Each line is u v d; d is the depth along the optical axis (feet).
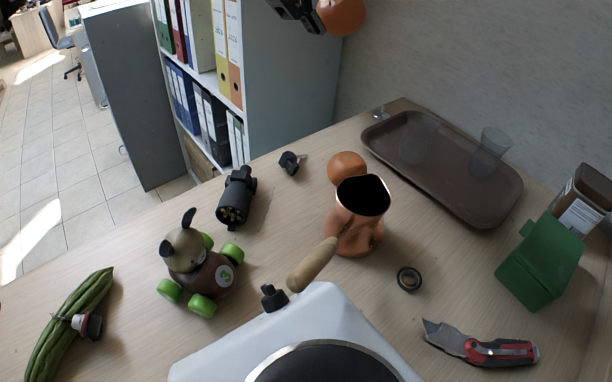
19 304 0.914
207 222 1.324
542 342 0.938
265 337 0.806
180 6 2.763
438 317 1.046
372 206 1.301
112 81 3.722
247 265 1.183
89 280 0.948
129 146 4.535
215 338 0.959
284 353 0.760
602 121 1.219
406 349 0.958
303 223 1.355
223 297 1.075
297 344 0.783
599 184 1.128
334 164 1.440
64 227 4.563
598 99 1.194
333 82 2.812
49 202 4.938
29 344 0.811
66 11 8.032
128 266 1.125
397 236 1.326
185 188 5.461
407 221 1.392
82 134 6.592
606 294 1.019
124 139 4.398
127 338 0.914
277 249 1.248
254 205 1.415
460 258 1.247
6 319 0.853
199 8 2.558
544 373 0.843
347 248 1.176
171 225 1.297
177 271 0.937
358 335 0.822
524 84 1.541
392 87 2.416
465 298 1.103
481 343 0.901
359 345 0.787
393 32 2.144
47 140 6.385
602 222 1.399
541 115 1.531
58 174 5.517
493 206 1.477
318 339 0.798
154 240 1.231
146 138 4.676
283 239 1.286
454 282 1.158
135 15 3.375
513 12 1.383
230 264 1.064
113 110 3.990
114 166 5.791
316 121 3.016
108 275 1.011
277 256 1.223
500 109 1.750
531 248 1.048
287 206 1.422
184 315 1.007
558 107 1.419
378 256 1.246
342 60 2.721
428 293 1.122
